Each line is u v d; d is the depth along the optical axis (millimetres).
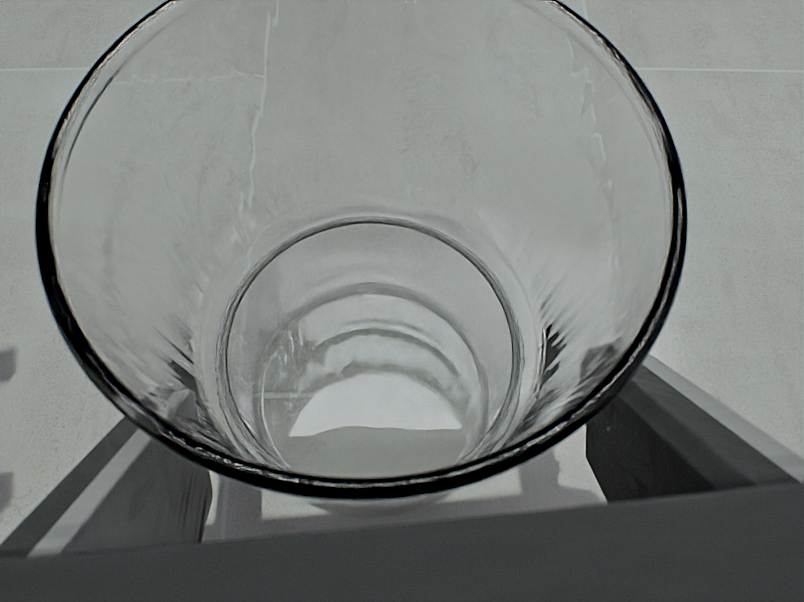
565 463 166
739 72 221
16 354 175
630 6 232
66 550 61
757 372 177
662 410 80
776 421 172
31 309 180
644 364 96
